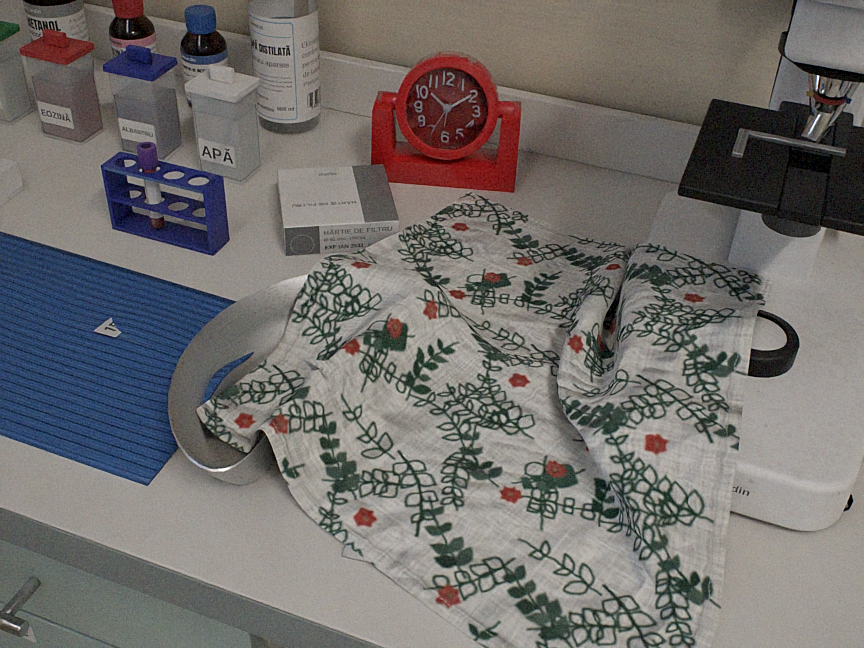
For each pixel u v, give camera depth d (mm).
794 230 628
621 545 629
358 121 1074
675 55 939
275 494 653
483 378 734
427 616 584
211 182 836
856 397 676
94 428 690
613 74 972
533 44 984
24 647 825
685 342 702
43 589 752
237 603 595
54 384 723
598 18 945
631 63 959
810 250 766
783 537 642
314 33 989
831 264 802
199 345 709
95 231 887
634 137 982
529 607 590
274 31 967
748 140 635
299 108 1020
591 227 925
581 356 733
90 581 718
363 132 1054
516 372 737
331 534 629
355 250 877
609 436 646
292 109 1018
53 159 984
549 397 723
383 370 718
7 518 638
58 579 734
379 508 641
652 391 670
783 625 589
